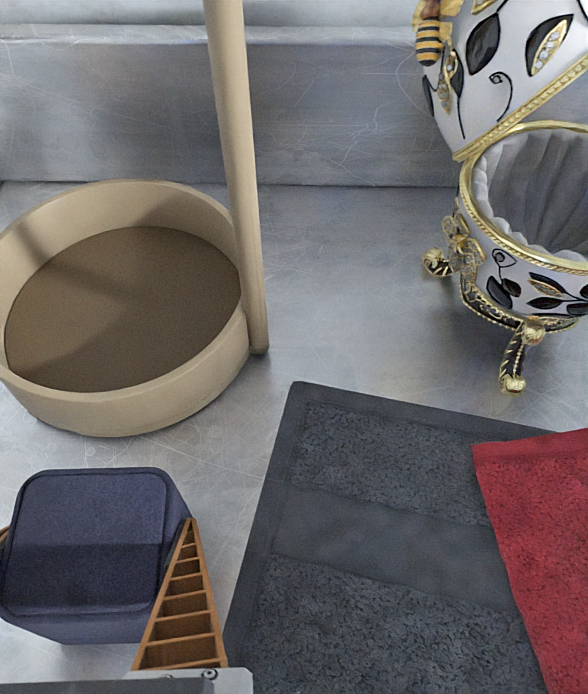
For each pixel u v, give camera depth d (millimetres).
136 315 293
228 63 159
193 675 125
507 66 178
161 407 250
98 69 293
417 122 311
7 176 353
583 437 248
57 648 220
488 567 229
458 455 254
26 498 198
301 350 289
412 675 209
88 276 307
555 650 202
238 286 301
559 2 169
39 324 290
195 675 125
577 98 295
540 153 257
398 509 242
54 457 261
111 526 192
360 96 299
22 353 281
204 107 308
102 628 188
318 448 257
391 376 280
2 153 339
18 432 267
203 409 272
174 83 297
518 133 250
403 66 285
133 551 188
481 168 239
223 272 307
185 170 344
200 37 279
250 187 197
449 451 255
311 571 229
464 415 264
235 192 198
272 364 285
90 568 186
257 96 302
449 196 345
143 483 200
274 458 255
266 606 222
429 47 188
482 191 231
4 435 267
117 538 190
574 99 296
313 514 241
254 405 273
